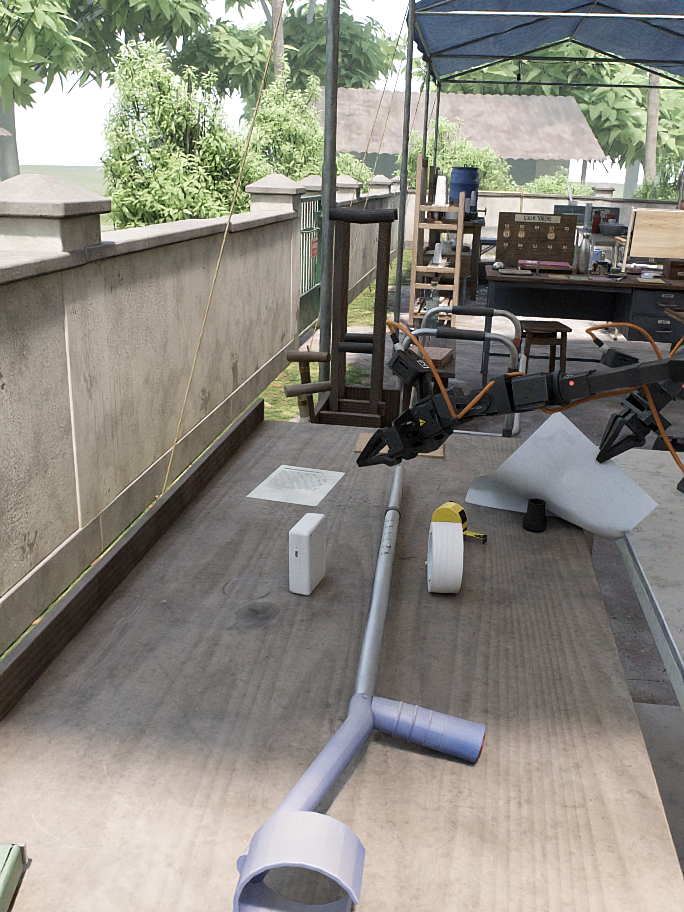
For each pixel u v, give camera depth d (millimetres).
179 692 910
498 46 9575
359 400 2506
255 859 588
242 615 1072
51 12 18120
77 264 2663
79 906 639
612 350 1269
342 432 1835
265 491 1485
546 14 6545
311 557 1113
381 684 937
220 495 1461
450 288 7507
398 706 820
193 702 893
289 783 779
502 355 5991
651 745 1607
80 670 942
